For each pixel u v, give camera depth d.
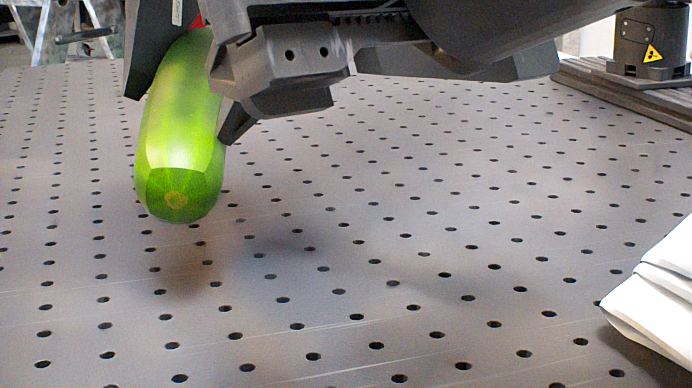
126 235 0.430
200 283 0.373
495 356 0.308
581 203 0.461
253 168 0.534
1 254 0.407
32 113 0.699
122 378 0.297
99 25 2.217
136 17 0.414
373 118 0.651
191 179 0.338
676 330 0.280
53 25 2.091
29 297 0.361
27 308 0.351
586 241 0.409
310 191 0.490
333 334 0.327
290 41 0.223
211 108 0.388
